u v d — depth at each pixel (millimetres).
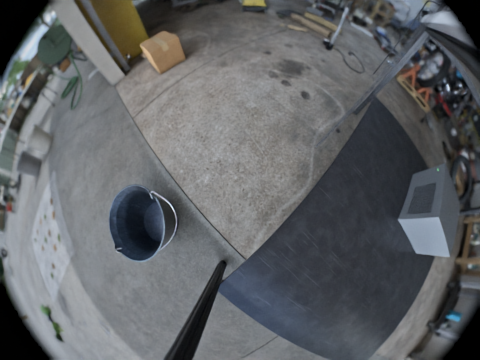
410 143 617
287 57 1021
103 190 754
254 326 602
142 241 621
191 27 1182
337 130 864
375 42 1359
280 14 1295
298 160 811
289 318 429
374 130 618
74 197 731
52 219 666
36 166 700
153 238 699
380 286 441
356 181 554
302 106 896
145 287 634
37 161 716
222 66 976
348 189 546
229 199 761
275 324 423
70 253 622
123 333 512
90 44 474
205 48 1046
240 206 754
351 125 879
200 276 669
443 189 300
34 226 607
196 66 981
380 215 520
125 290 614
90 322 477
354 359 323
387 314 391
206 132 841
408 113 973
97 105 927
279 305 445
